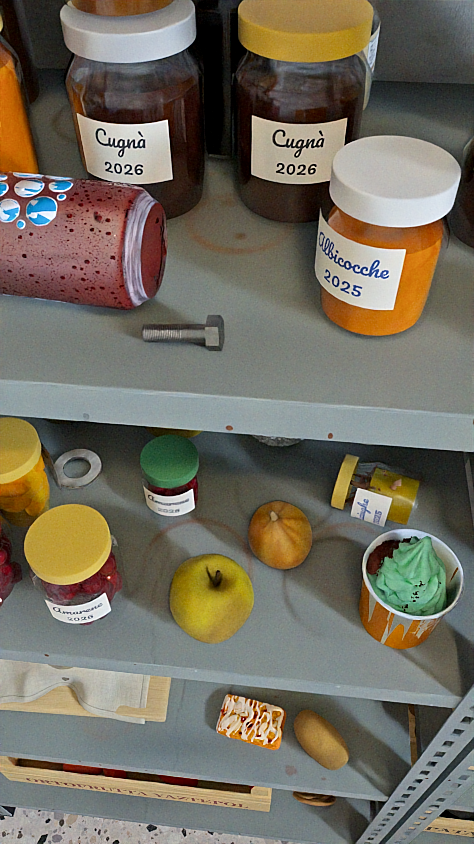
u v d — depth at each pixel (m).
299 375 0.345
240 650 0.640
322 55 0.352
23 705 0.979
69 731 0.972
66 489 0.763
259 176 0.406
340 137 0.386
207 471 0.778
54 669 0.958
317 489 0.760
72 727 0.976
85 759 0.948
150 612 0.666
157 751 0.954
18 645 0.645
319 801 1.151
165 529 0.727
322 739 0.908
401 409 0.330
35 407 0.359
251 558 0.704
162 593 0.679
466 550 0.708
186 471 0.672
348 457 0.712
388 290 0.329
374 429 0.342
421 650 0.638
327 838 1.227
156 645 0.644
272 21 0.355
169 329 0.352
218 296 0.387
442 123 0.523
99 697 0.963
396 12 0.549
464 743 0.698
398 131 0.515
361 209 0.306
